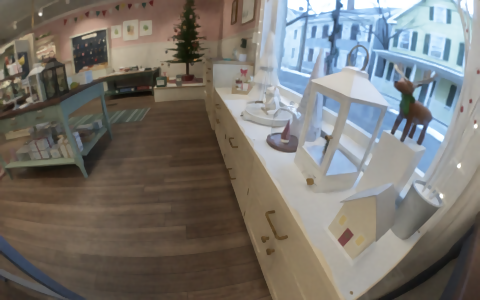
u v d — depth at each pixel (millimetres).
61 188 1043
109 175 1311
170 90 3205
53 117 854
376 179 433
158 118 2491
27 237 550
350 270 286
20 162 907
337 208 456
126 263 720
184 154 1714
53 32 2390
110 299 518
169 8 3354
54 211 833
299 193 510
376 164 433
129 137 1929
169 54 4027
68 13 2321
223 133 1517
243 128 897
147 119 2442
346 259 310
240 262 842
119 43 3425
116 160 1509
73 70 3177
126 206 1067
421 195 276
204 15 3703
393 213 276
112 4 2771
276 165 631
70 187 1083
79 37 2841
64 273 516
